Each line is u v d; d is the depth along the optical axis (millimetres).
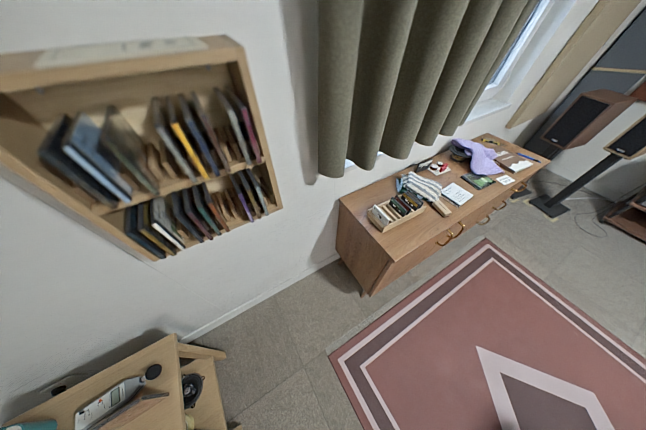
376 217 879
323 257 1453
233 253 881
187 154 418
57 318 638
